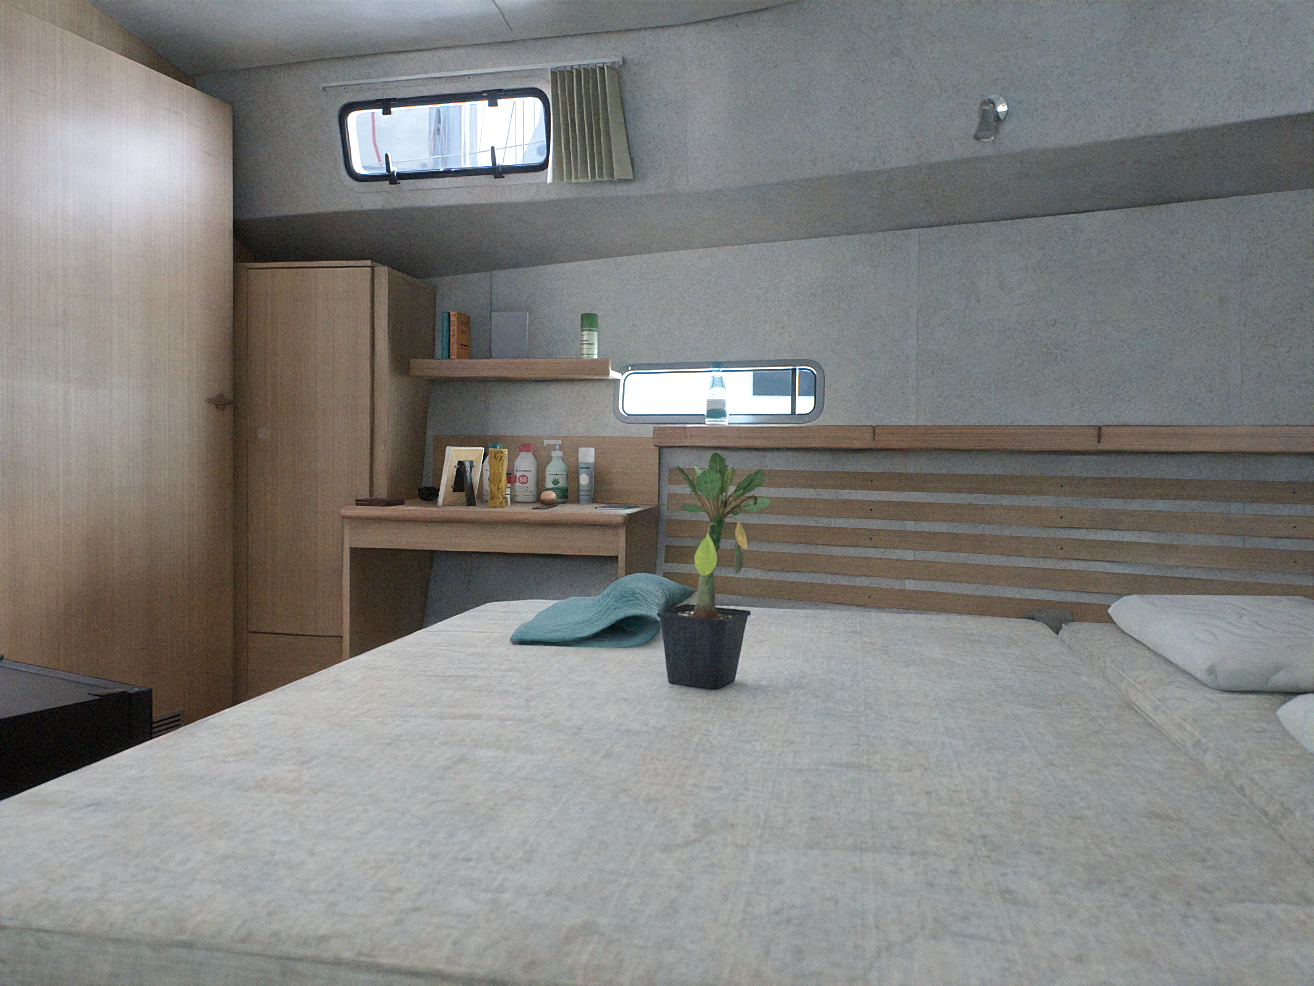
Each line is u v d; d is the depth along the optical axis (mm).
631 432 3116
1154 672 1469
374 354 2997
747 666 1429
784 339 2953
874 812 861
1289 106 2105
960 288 2714
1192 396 2413
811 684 1332
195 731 1100
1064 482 2536
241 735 1079
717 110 2704
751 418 2946
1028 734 1118
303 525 3035
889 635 1706
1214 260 2412
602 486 3092
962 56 2393
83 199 2526
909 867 749
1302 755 1059
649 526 2907
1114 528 2467
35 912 675
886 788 924
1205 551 2361
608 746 1042
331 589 3026
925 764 996
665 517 3037
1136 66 2231
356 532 2735
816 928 654
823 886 715
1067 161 2393
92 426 2568
